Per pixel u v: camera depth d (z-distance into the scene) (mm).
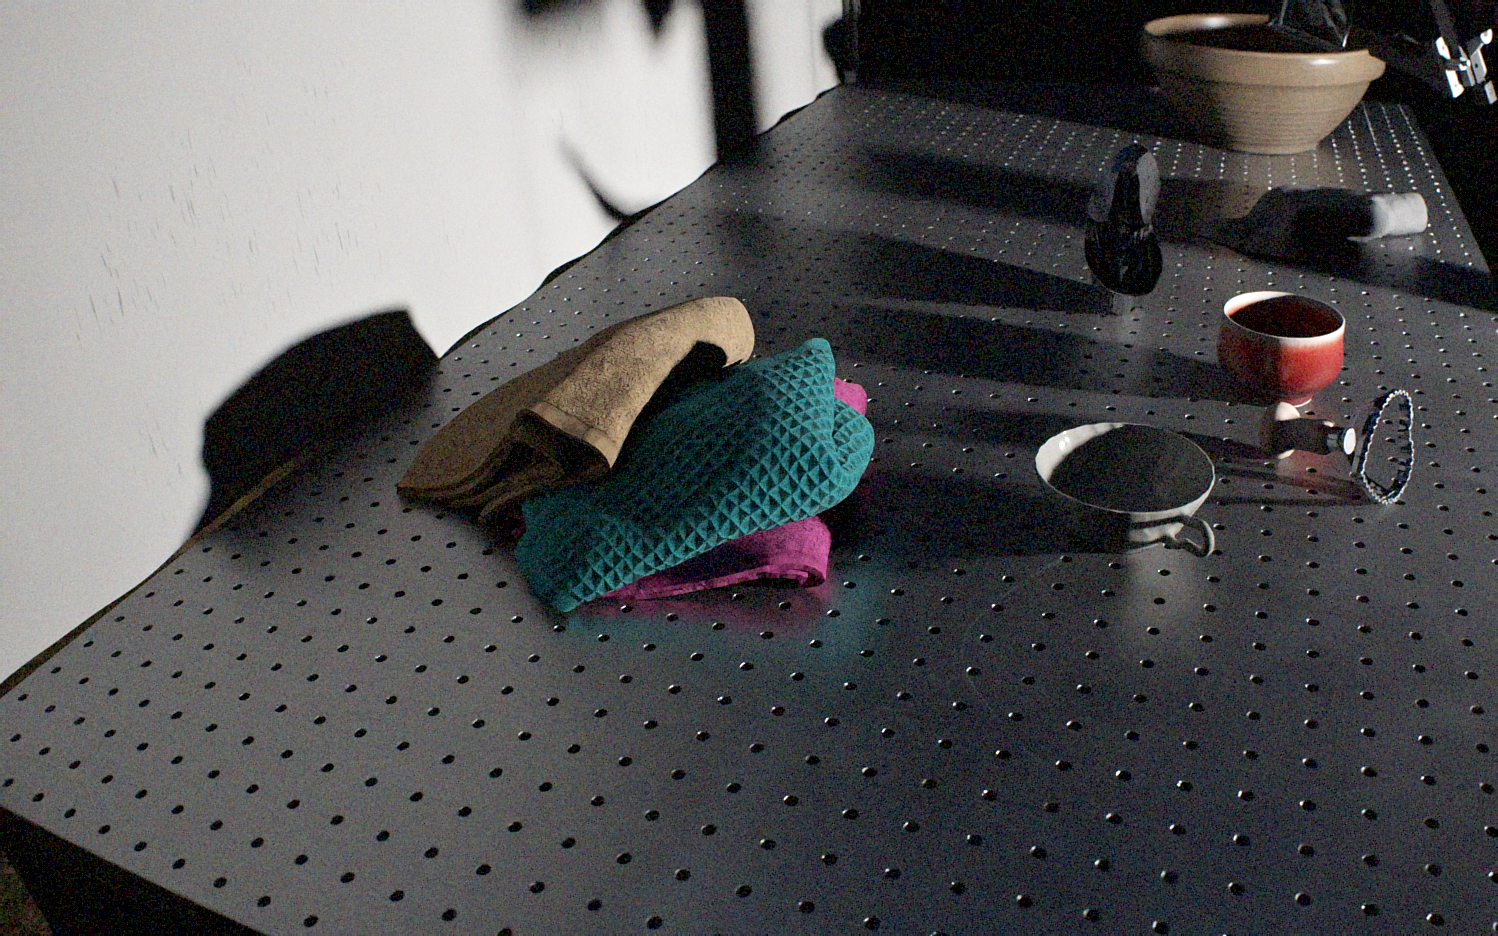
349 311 819
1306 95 1150
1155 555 605
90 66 587
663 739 518
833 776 489
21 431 581
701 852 457
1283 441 661
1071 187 1171
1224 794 454
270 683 572
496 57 930
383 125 817
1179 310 880
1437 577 560
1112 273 927
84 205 600
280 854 468
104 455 631
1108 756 482
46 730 546
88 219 604
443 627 604
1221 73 1158
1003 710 514
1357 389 745
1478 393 726
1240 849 428
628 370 652
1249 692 505
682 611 601
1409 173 1162
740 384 638
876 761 494
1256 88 1157
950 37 5191
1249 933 392
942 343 860
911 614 582
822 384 638
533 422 638
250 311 735
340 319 813
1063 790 468
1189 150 1271
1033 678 531
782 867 447
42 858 540
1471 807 426
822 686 540
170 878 457
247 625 618
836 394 715
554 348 913
